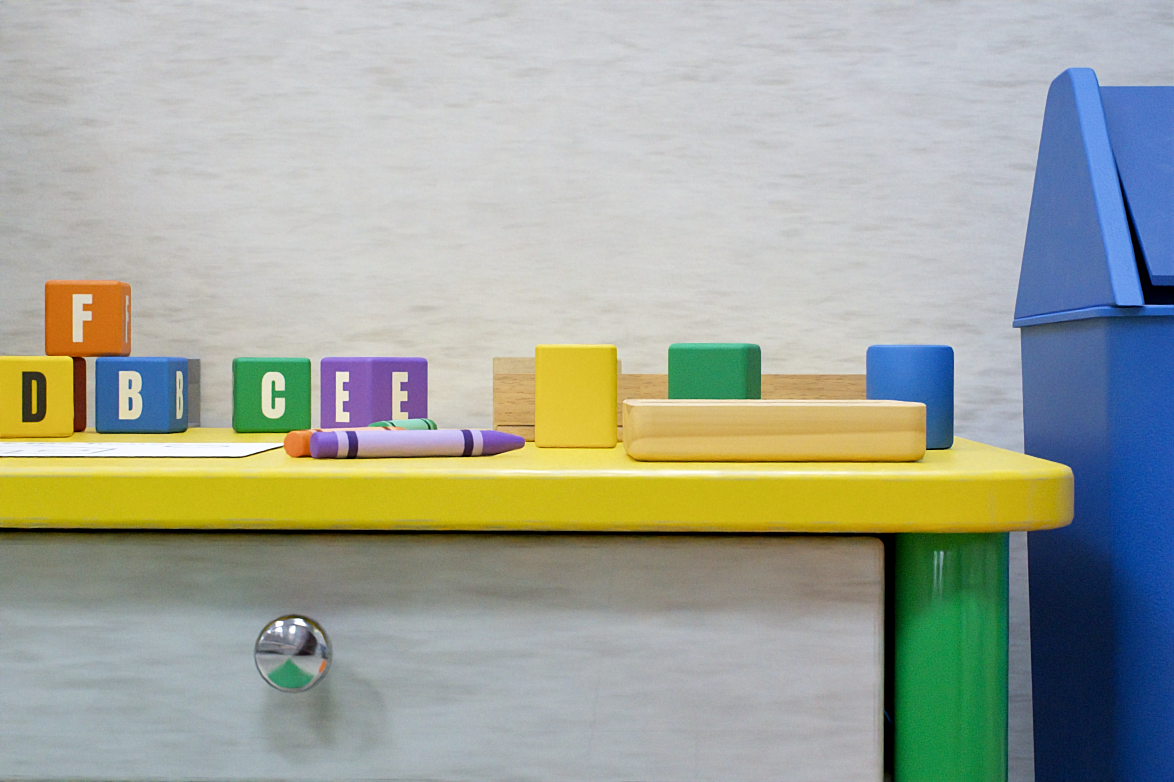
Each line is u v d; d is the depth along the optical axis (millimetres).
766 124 1335
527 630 841
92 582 847
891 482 804
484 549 841
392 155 1345
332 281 1347
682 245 1338
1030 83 1328
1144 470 928
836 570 835
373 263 1346
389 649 843
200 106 1349
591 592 839
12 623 849
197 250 1351
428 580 842
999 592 834
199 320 1351
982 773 830
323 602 844
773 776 837
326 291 1348
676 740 839
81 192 1353
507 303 1343
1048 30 1327
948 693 829
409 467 815
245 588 845
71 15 1352
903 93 1331
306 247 1348
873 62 1331
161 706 847
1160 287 1195
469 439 904
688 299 1338
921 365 993
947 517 803
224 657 846
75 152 1353
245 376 1224
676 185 1338
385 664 843
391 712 843
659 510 808
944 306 1332
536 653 840
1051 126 1086
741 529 808
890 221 1332
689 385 961
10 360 1128
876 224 1333
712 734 838
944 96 1330
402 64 1344
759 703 837
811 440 858
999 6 1328
